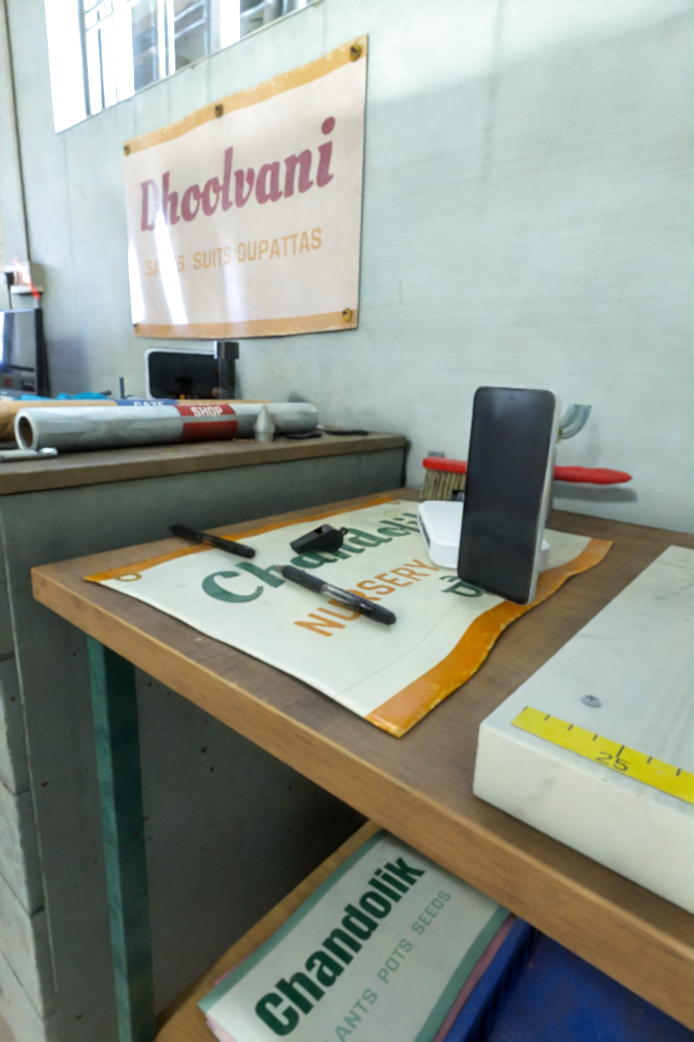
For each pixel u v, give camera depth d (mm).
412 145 872
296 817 923
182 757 708
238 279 1148
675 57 646
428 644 379
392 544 600
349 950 704
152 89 1246
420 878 809
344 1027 620
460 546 489
